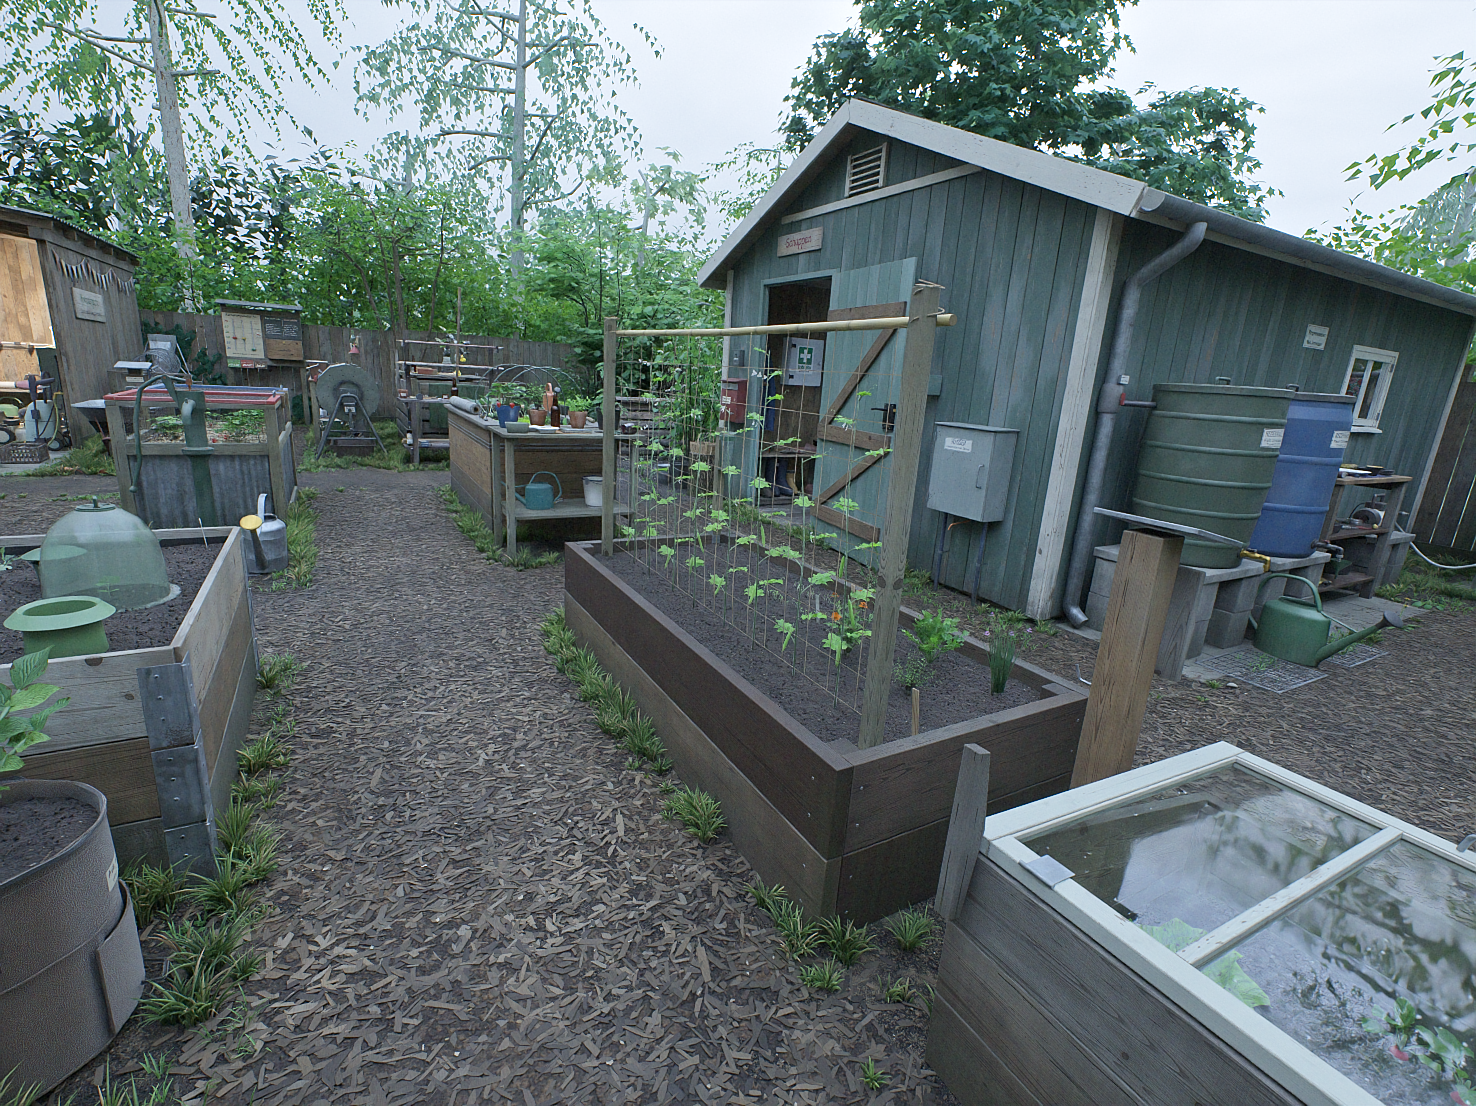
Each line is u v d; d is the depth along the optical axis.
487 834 1.833
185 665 1.478
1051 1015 1.043
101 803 1.224
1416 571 5.686
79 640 1.496
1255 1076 0.802
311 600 3.431
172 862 1.561
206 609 1.769
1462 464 5.924
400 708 2.450
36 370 9.206
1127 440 3.744
